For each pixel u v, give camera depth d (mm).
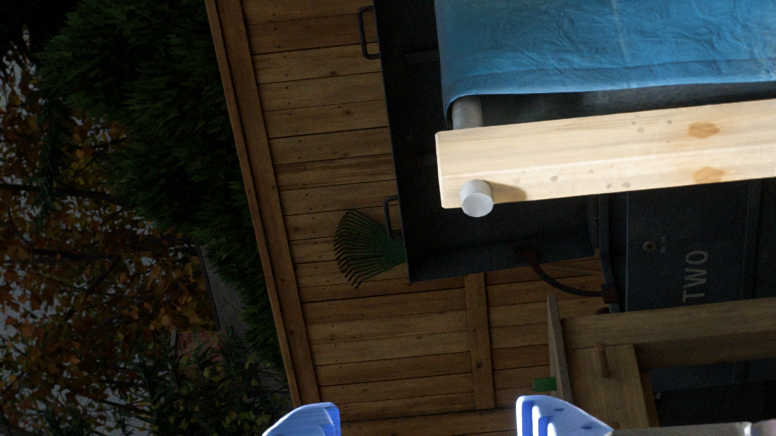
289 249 6324
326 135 5936
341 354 6789
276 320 6583
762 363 4350
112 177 7658
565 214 4922
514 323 6692
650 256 4040
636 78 1319
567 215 4926
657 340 2922
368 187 6127
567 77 1324
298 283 6478
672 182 1257
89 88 7178
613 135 1262
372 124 5907
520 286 6537
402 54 4427
